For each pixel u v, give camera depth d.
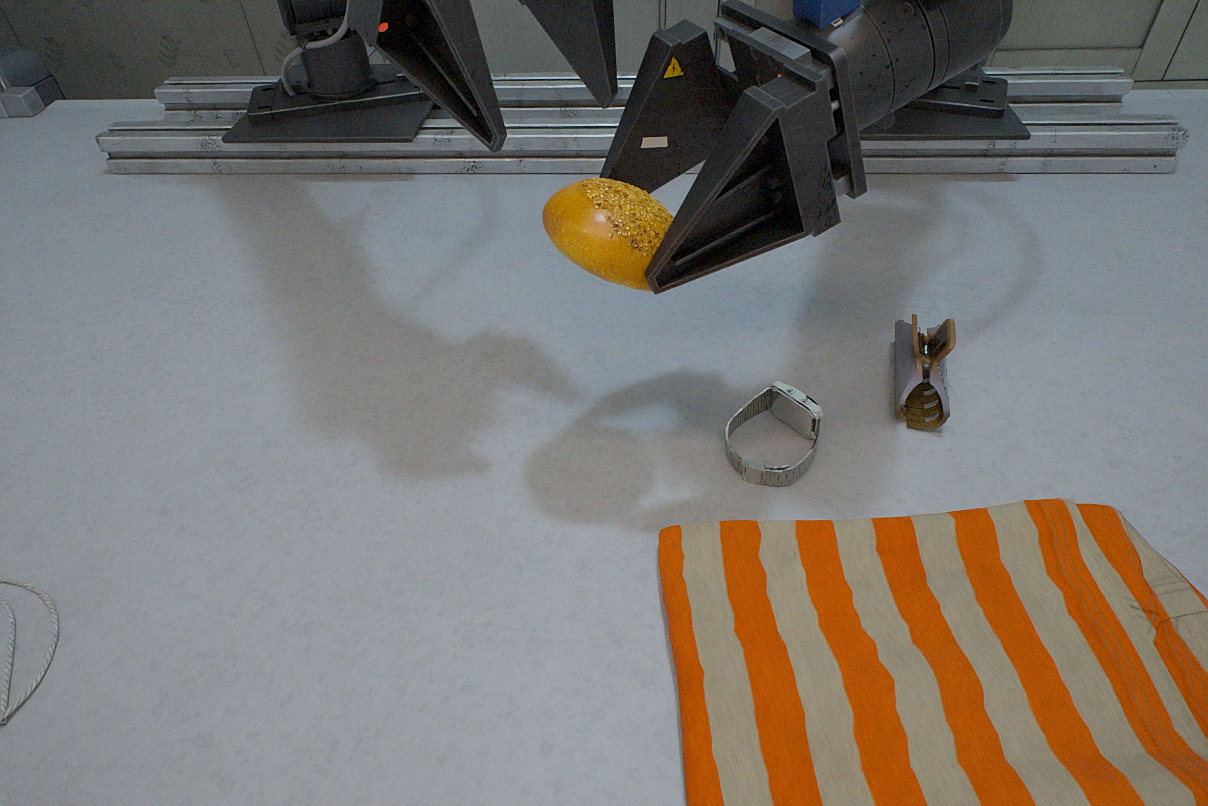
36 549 0.445
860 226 0.661
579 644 0.387
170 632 0.402
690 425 0.496
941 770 0.324
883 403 0.503
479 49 0.339
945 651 0.361
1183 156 0.727
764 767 0.328
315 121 0.757
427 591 0.413
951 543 0.406
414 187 0.746
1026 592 0.388
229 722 0.365
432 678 0.377
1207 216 0.650
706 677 0.349
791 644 0.364
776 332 0.561
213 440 0.504
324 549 0.436
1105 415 0.487
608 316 0.583
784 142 0.310
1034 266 0.608
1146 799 0.309
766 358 0.541
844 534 0.414
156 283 0.642
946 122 0.697
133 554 0.439
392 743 0.355
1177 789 0.311
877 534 0.411
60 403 0.537
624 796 0.334
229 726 0.364
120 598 0.418
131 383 0.549
